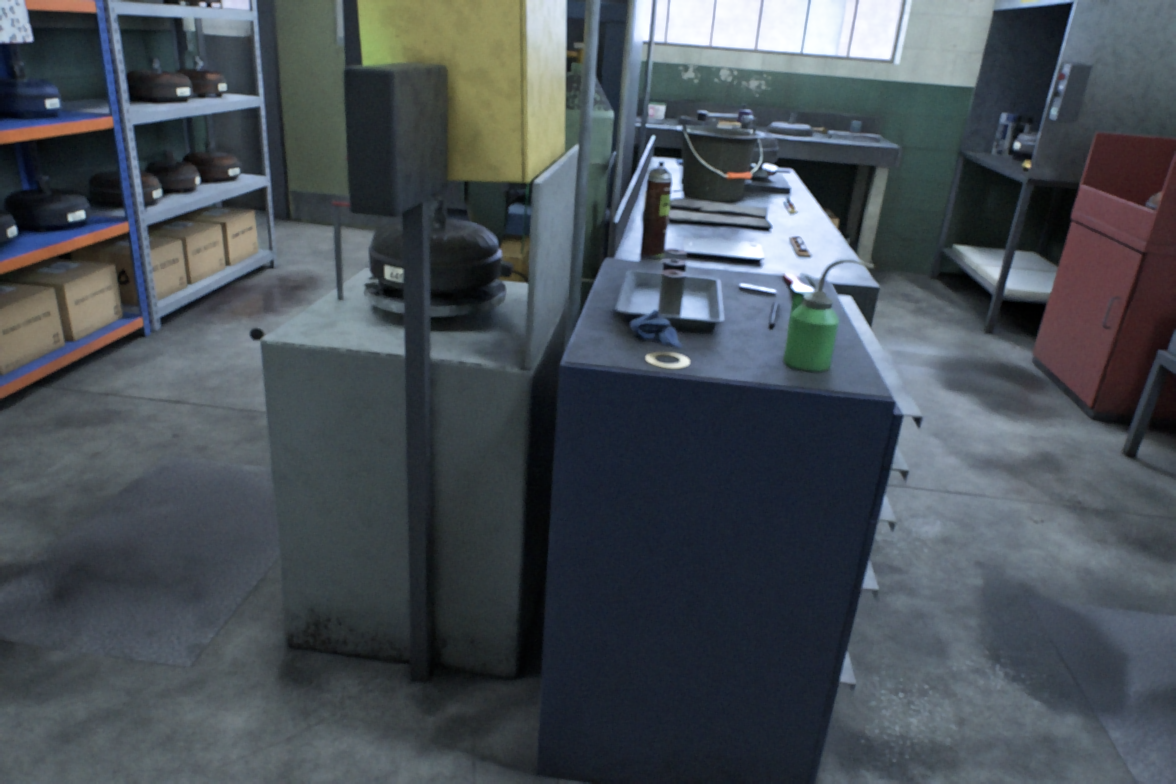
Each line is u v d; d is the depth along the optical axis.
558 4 1.803
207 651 1.956
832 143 4.978
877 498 1.374
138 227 3.623
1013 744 1.867
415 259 1.520
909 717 1.921
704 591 1.477
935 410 3.615
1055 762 1.827
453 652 1.931
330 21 5.423
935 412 3.595
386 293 1.818
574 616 1.530
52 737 1.699
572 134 2.618
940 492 2.932
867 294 2.102
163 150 4.466
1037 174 4.339
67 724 1.732
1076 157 4.287
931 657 2.119
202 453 2.815
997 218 5.700
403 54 1.528
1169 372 3.523
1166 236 3.316
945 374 4.034
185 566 2.229
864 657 2.101
